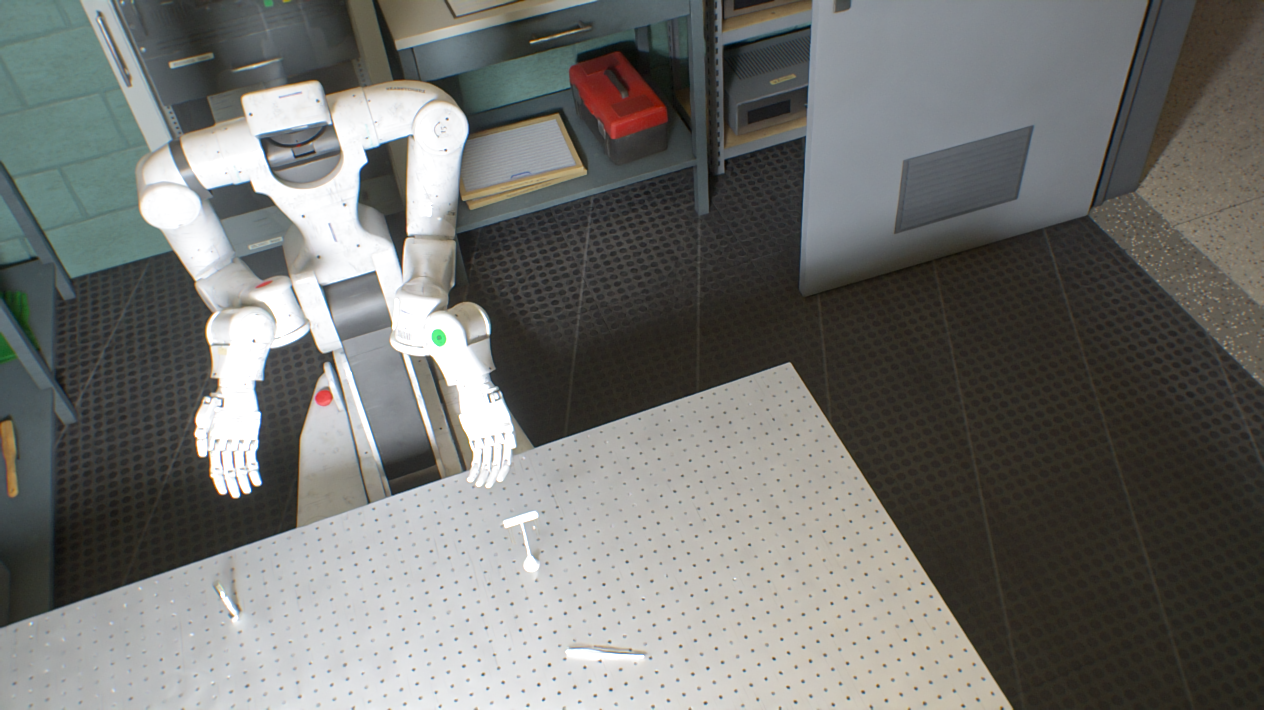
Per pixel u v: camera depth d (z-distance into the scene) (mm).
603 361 3163
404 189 3008
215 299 2012
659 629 1768
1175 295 3202
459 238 3568
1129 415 2916
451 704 1703
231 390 1774
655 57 3783
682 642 1750
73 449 3060
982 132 3058
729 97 3627
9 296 3264
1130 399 2952
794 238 3470
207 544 2816
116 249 3536
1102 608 2543
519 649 1759
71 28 3047
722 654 1732
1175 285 3229
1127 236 3383
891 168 3038
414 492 1983
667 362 3145
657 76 3837
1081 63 3003
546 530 1910
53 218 3390
